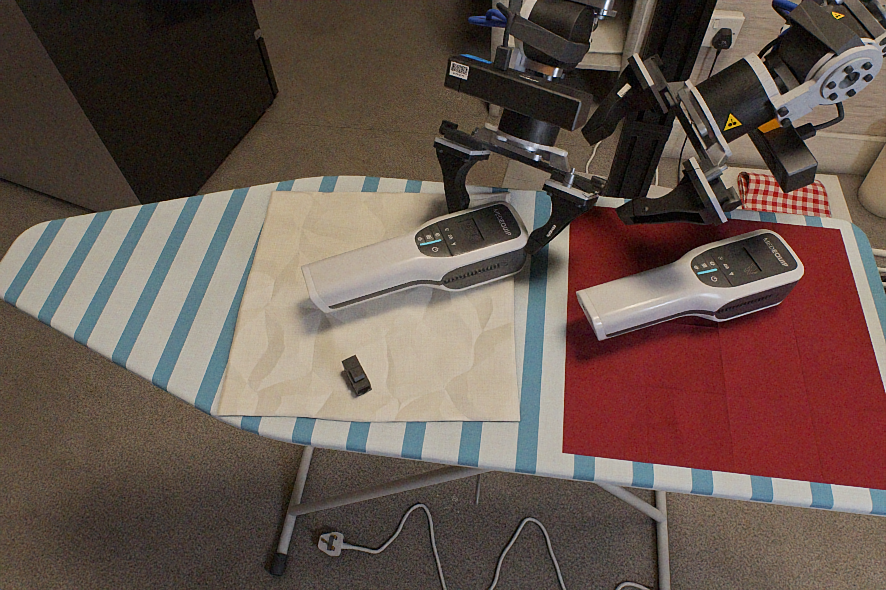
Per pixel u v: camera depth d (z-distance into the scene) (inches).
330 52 89.39
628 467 20.57
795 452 20.69
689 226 26.28
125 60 57.64
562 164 22.17
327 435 21.43
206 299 24.72
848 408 21.52
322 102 83.16
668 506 52.63
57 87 53.64
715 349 22.96
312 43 90.74
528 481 54.13
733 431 21.17
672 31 28.45
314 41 91.01
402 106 82.31
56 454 56.30
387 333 23.62
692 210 18.91
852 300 24.03
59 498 54.02
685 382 22.24
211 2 65.75
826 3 19.67
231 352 23.23
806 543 50.61
